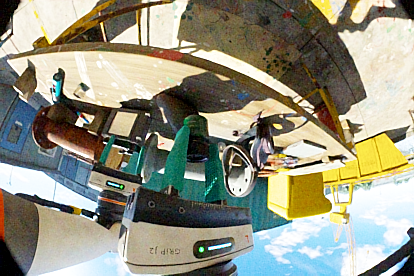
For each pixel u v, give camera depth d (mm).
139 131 252
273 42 614
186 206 64
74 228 51
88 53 116
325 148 365
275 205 1318
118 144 241
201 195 2792
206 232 61
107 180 164
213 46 739
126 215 54
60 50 86
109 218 130
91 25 183
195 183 2832
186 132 124
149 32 618
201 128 142
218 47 743
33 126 145
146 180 364
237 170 453
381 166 807
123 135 246
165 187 81
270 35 572
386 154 734
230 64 876
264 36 591
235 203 2963
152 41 695
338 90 756
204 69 171
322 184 981
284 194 1105
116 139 243
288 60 709
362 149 1347
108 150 203
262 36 595
